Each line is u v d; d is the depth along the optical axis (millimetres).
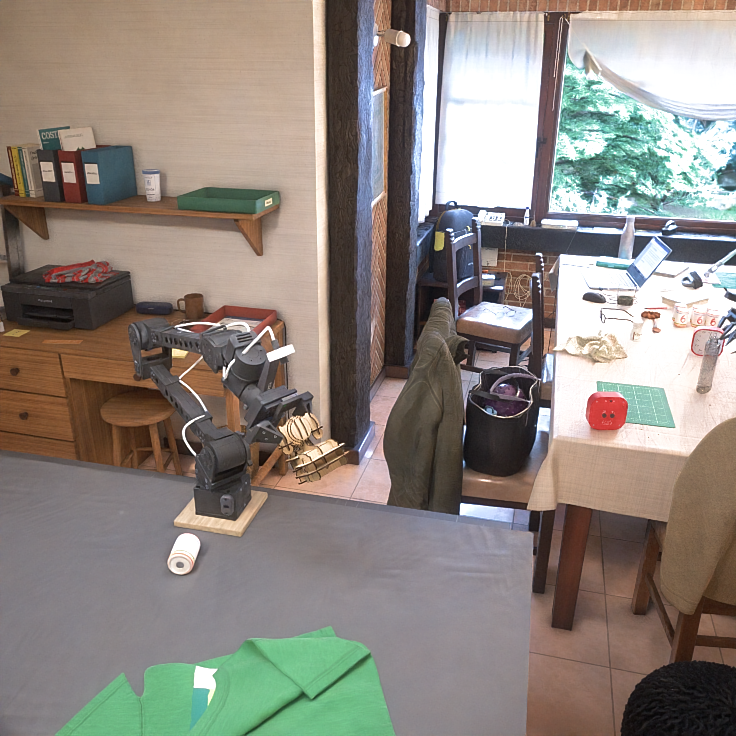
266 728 1047
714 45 4296
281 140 2756
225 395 2615
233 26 2639
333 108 2800
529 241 4894
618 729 2036
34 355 2758
